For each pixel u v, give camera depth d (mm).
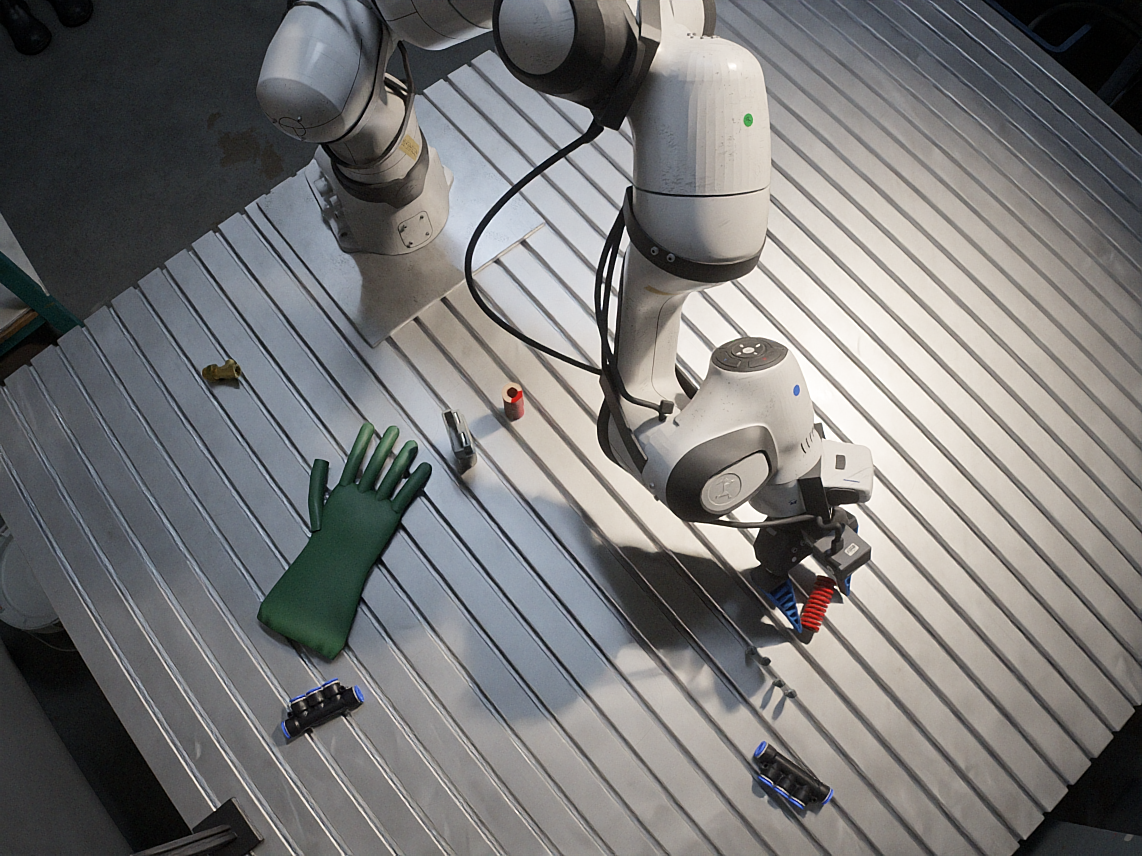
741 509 1006
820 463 784
